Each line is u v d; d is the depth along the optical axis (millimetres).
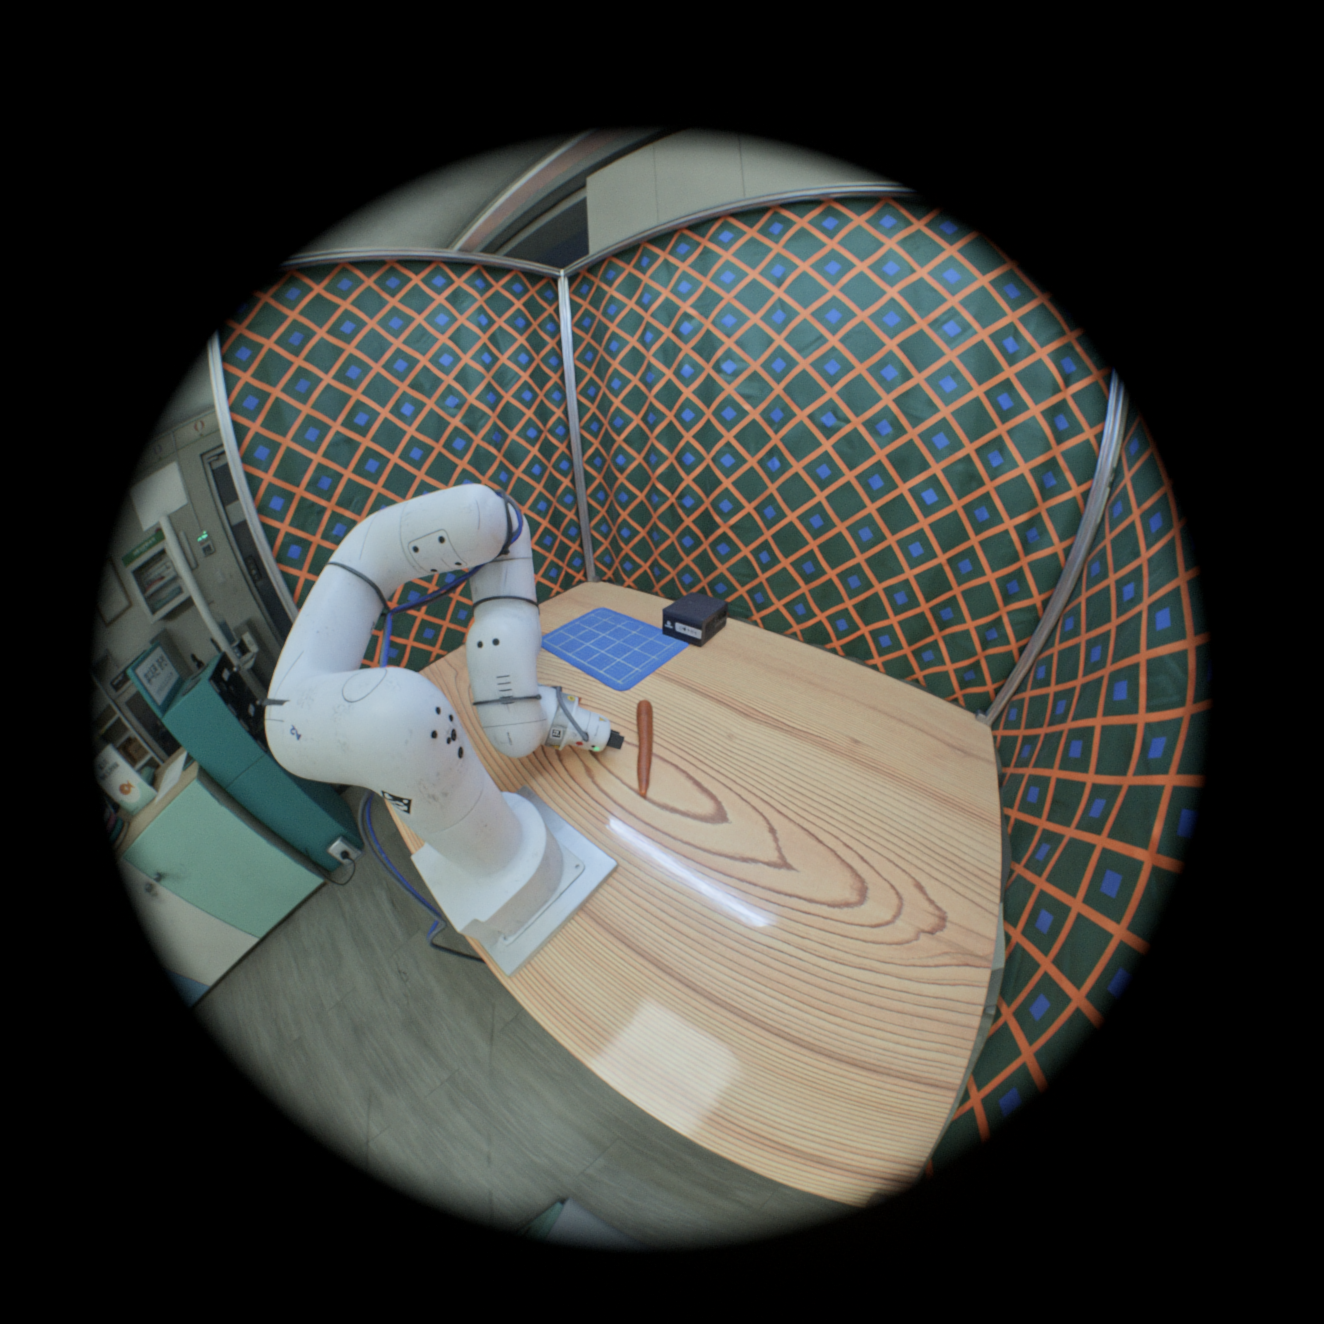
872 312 255
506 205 162
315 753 140
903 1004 192
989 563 369
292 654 164
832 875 323
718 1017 222
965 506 353
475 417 534
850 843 350
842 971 237
